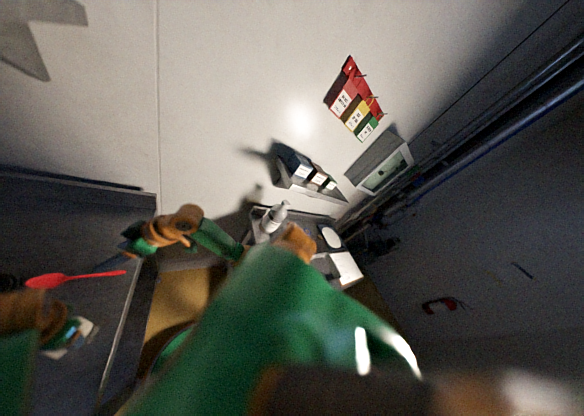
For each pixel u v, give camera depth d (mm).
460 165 1082
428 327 2018
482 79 645
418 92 592
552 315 1317
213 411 70
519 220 1535
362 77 466
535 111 833
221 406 73
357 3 337
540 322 1361
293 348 107
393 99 581
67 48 258
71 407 237
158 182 530
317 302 146
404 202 1355
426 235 2177
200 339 94
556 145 1404
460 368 1361
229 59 345
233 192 700
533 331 1379
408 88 562
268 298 119
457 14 416
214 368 81
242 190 709
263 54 357
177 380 76
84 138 365
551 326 1312
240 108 435
